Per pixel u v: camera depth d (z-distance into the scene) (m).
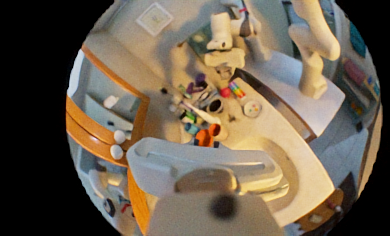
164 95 0.737
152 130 0.423
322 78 0.327
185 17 0.541
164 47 0.673
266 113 0.477
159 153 0.092
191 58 0.880
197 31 0.645
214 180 0.078
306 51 0.255
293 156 0.323
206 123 0.661
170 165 0.068
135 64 0.537
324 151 0.672
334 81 0.700
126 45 0.425
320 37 0.132
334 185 0.362
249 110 0.526
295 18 1.277
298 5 0.090
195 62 0.929
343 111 0.628
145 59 0.649
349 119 0.525
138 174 0.056
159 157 0.088
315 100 0.394
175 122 0.655
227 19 0.273
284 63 0.610
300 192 0.226
